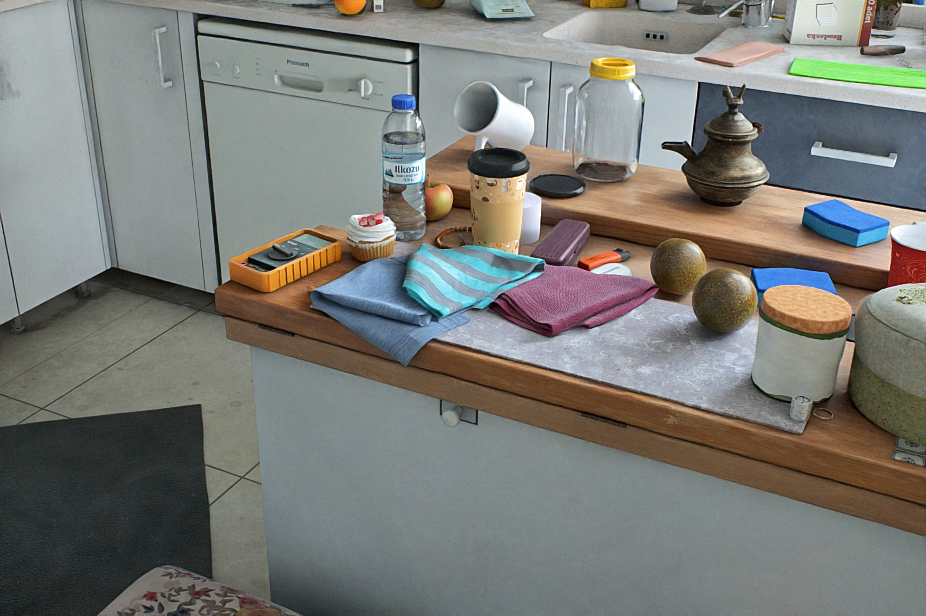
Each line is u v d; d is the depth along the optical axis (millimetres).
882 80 2008
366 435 1342
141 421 2563
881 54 2187
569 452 1208
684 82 2142
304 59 2524
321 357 1286
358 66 2464
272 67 2575
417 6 2569
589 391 1130
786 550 1130
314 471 1411
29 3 2637
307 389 1356
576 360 1171
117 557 2127
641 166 1750
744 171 1552
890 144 2012
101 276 3282
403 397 1288
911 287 1104
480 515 1308
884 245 1476
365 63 2453
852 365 1112
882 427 1062
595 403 1132
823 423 1072
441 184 1604
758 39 2315
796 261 1454
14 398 2654
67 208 2924
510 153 1421
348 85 2498
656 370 1154
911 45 2288
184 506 2275
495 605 1359
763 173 1570
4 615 1979
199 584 1431
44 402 2638
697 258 1362
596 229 1572
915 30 2420
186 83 2727
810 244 1475
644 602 1246
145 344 2908
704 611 1211
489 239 1417
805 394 1090
